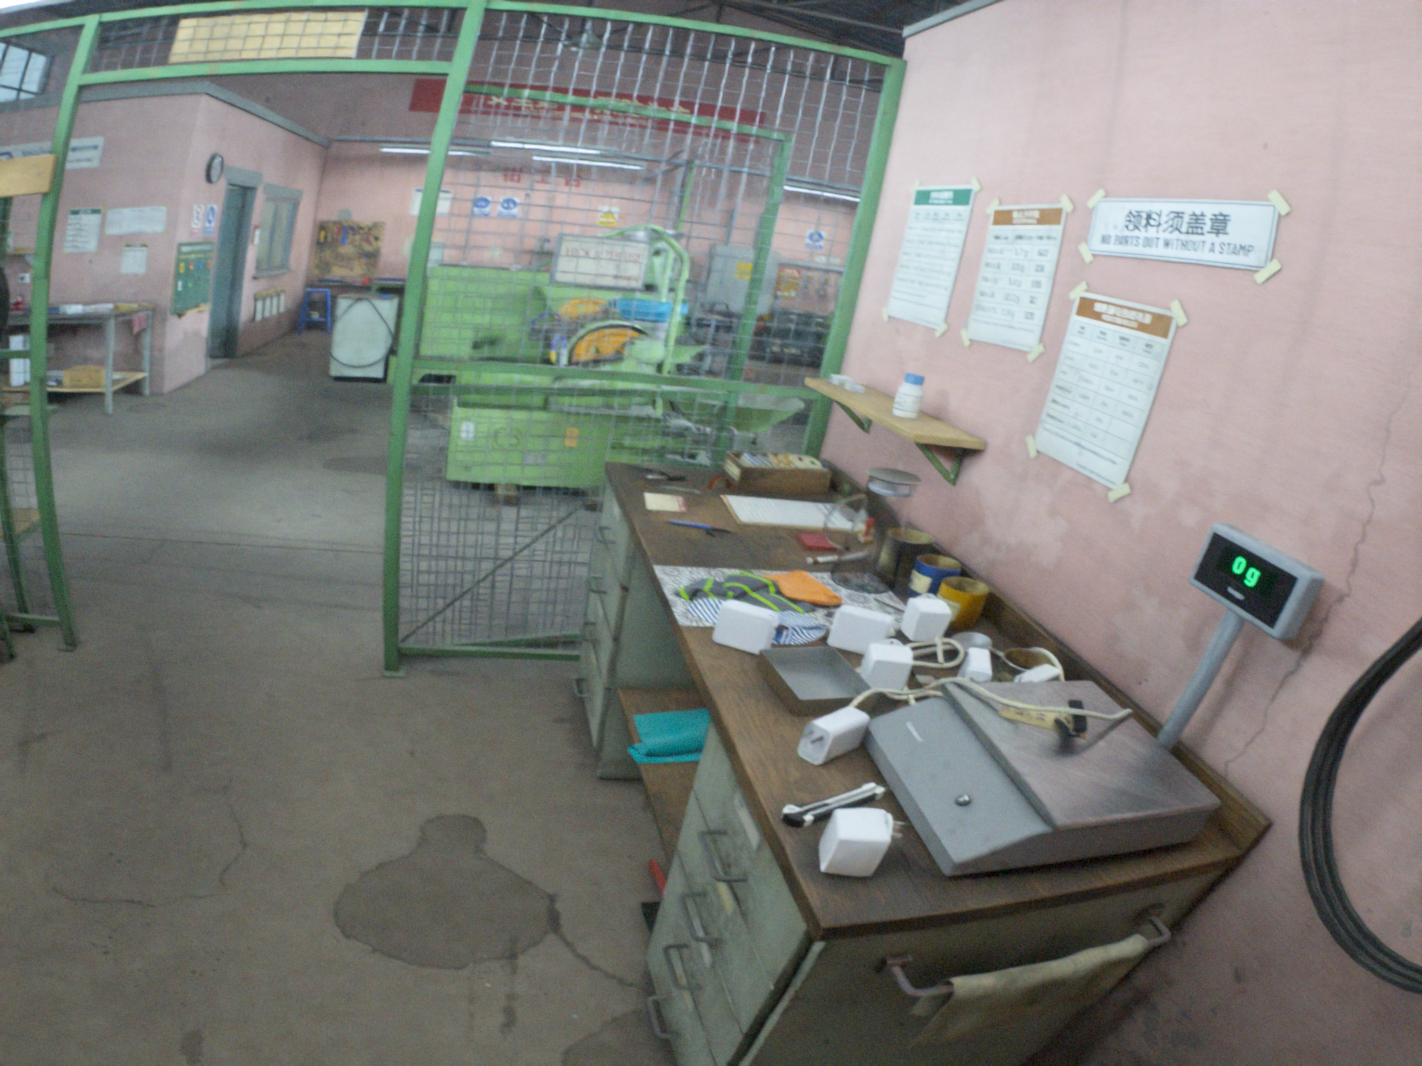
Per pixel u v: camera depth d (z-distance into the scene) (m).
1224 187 0.965
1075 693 1.056
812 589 1.514
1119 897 0.838
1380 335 0.749
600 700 2.064
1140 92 1.097
